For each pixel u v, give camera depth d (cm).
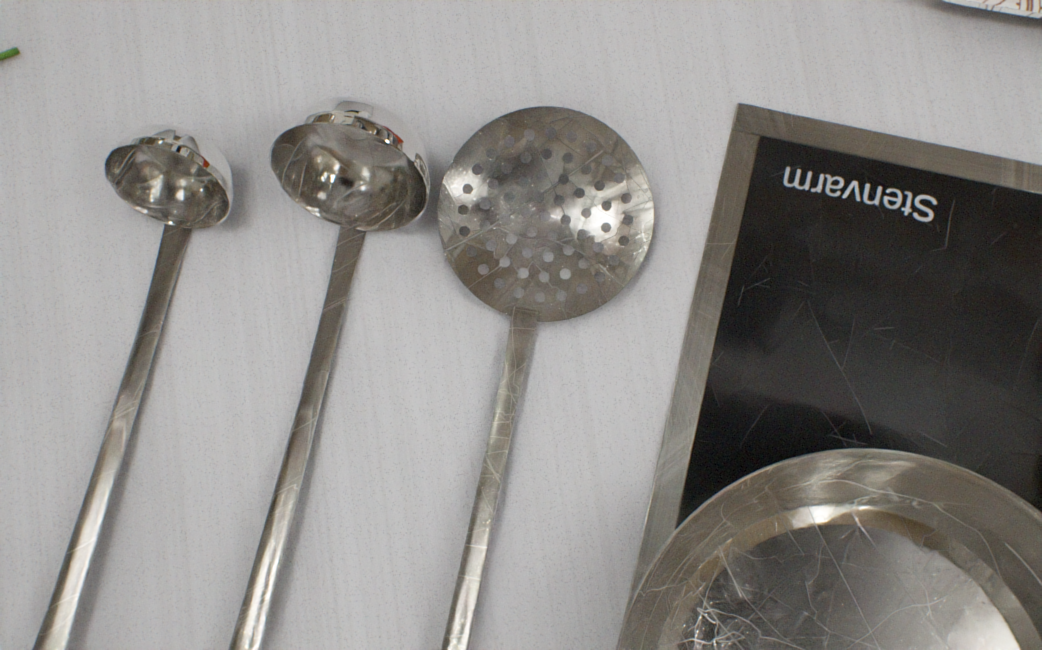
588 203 69.6
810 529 66.2
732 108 71.2
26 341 69.2
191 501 67.6
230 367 68.9
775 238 69.6
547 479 67.6
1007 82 71.3
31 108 71.6
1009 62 71.5
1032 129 70.8
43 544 67.3
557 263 69.4
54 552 67.2
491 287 69.0
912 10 72.2
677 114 71.2
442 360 68.8
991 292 68.9
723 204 69.9
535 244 69.6
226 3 72.6
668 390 68.4
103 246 70.1
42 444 68.2
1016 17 72.0
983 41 71.8
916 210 69.8
